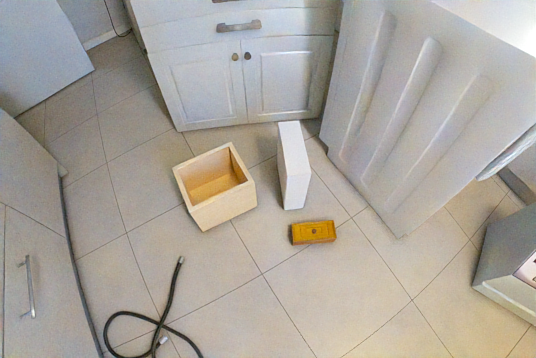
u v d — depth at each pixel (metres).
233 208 1.083
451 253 1.019
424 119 0.679
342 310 0.940
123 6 1.902
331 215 1.145
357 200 1.177
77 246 1.079
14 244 0.633
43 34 1.344
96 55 1.919
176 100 1.218
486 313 0.866
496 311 0.866
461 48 0.468
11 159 0.783
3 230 0.615
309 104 1.342
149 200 1.202
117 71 1.749
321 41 1.016
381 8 0.598
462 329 0.845
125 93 1.605
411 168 0.823
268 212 1.161
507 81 0.414
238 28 0.898
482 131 0.519
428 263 1.008
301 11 0.891
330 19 0.926
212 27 0.916
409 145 0.784
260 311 0.951
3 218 0.634
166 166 1.296
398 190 0.941
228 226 1.133
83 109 1.560
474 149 0.563
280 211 1.162
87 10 1.741
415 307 0.917
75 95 1.652
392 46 0.645
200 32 0.927
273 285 1.003
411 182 0.856
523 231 0.787
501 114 0.456
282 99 1.287
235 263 1.051
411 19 0.540
